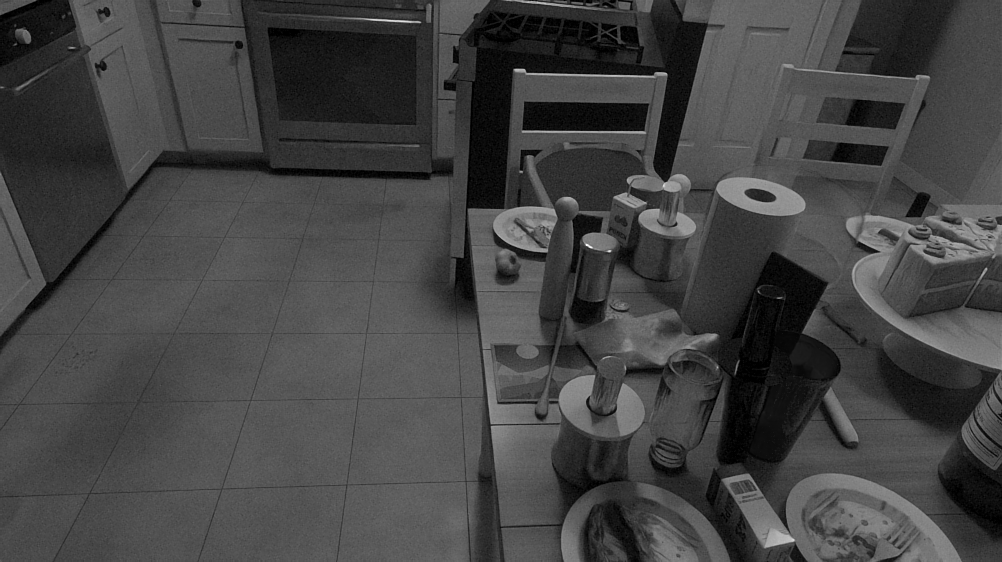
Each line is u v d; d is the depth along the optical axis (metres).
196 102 2.824
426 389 1.924
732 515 0.713
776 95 1.834
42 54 1.999
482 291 1.075
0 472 1.587
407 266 2.474
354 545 1.486
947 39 3.238
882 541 0.717
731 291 0.952
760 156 1.912
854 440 0.834
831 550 0.709
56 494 1.546
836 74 1.802
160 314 2.129
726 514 0.722
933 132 3.314
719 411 0.878
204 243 2.507
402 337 2.118
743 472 0.723
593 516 0.700
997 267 0.910
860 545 0.717
